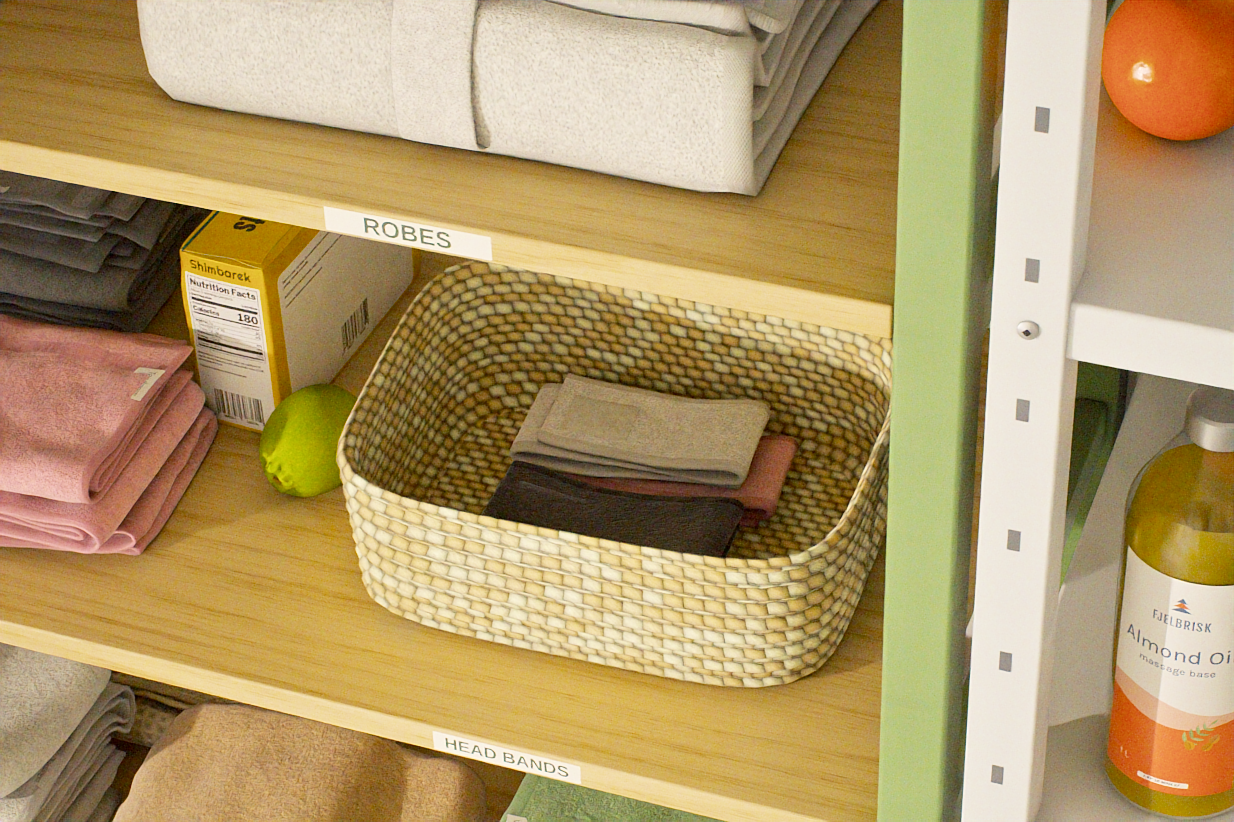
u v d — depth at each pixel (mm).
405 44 1336
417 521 1551
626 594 1531
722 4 1293
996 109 1412
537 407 1694
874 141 1379
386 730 1562
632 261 1309
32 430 1646
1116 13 1319
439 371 1714
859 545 1557
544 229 1329
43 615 1628
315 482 1674
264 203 1367
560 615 1563
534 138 1349
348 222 1355
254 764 1856
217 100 1406
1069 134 1182
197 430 1722
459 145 1361
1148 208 1291
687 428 1668
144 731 2005
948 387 1282
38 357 1696
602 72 1312
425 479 1693
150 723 2002
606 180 1359
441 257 1894
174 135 1403
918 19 1176
